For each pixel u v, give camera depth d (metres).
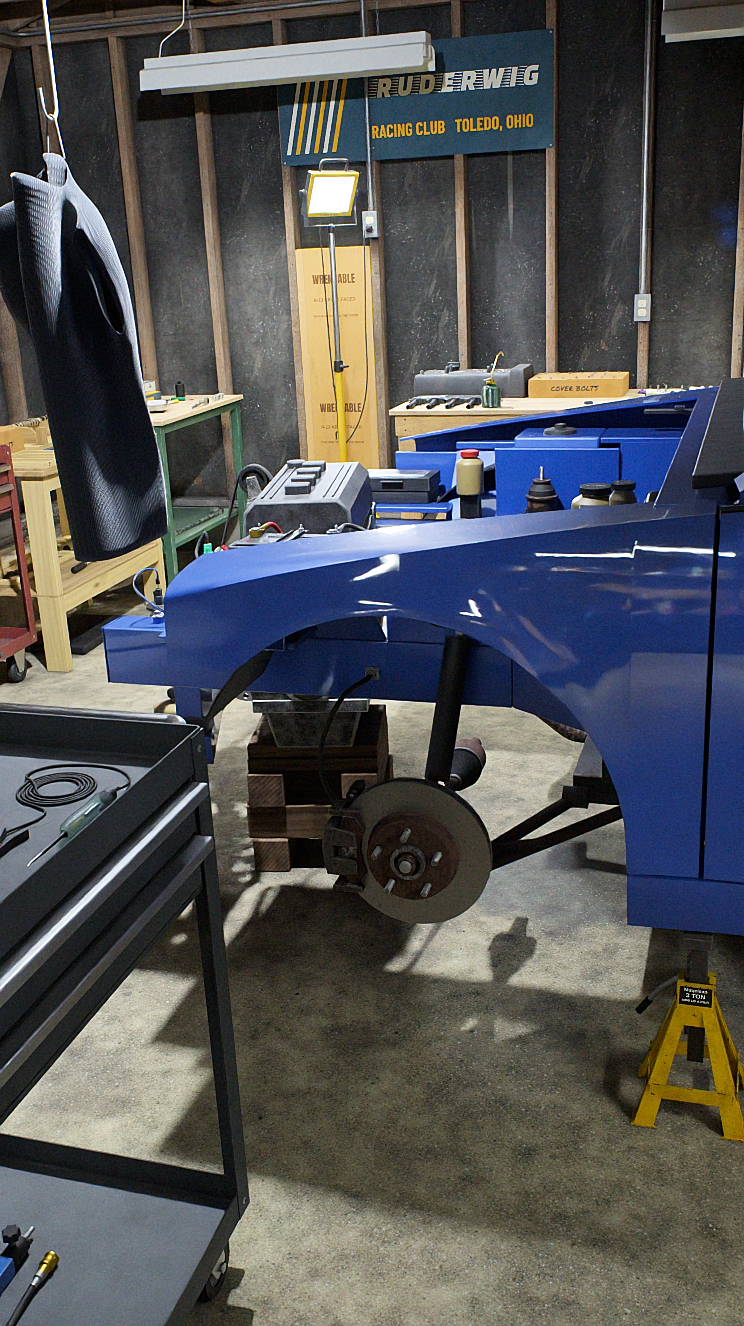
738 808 1.911
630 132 5.278
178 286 6.088
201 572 2.120
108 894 1.324
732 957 2.631
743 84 5.098
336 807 2.220
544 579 1.890
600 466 3.139
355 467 3.107
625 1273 1.848
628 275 5.467
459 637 2.233
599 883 2.955
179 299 6.109
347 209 5.388
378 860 2.205
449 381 5.465
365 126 5.498
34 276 2.281
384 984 2.596
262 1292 1.846
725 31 4.497
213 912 1.645
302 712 2.912
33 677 4.607
